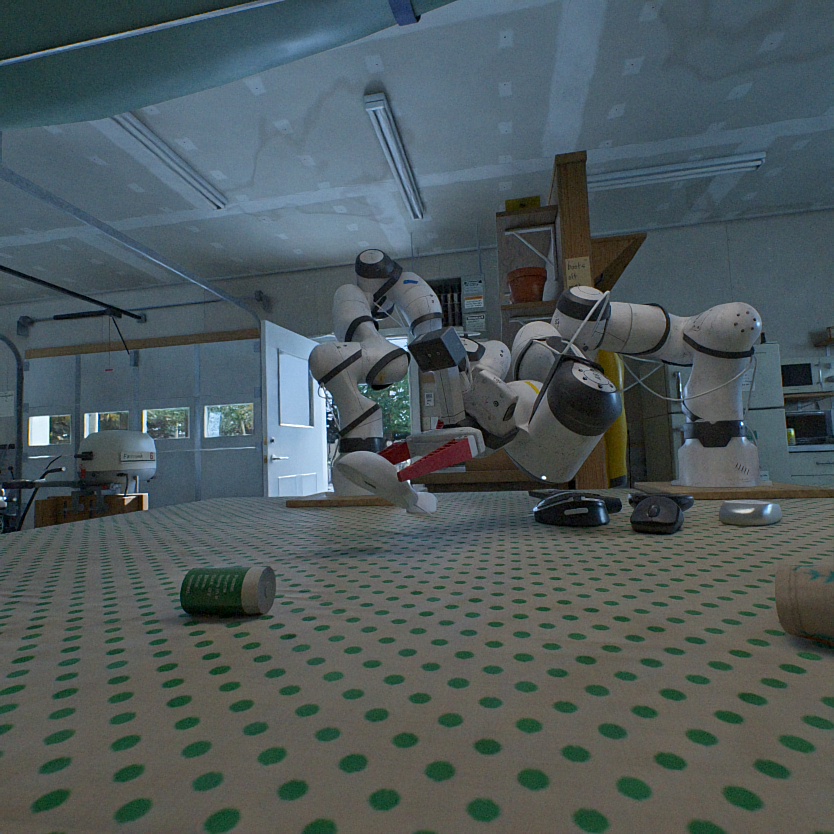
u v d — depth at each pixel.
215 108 2.488
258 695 0.230
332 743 0.189
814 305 3.829
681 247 4.043
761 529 0.602
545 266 2.242
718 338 0.968
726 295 3.955
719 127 2.795
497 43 2.157
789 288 3.870
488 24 2.059
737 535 0.570
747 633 0.281
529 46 2.180
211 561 0.539
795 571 0.277
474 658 0.261
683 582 0.388
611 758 0.173
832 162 3.197
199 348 4.754
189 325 4.884
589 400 0.609
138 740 0.196
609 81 2.408
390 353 1.194
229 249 4.162
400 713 0.209
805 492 0.892
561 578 0.413
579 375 0.630
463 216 3.738
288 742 0.191
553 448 0.657
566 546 0.545
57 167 2.928
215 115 2.539
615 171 3.204
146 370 4.853
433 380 4.357
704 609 0.323
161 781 0.170
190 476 4.688
